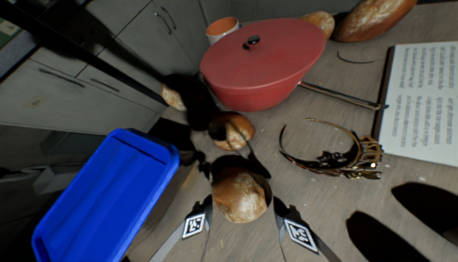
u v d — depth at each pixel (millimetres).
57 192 1170
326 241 125
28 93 518
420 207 114
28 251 1135
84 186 144
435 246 104
